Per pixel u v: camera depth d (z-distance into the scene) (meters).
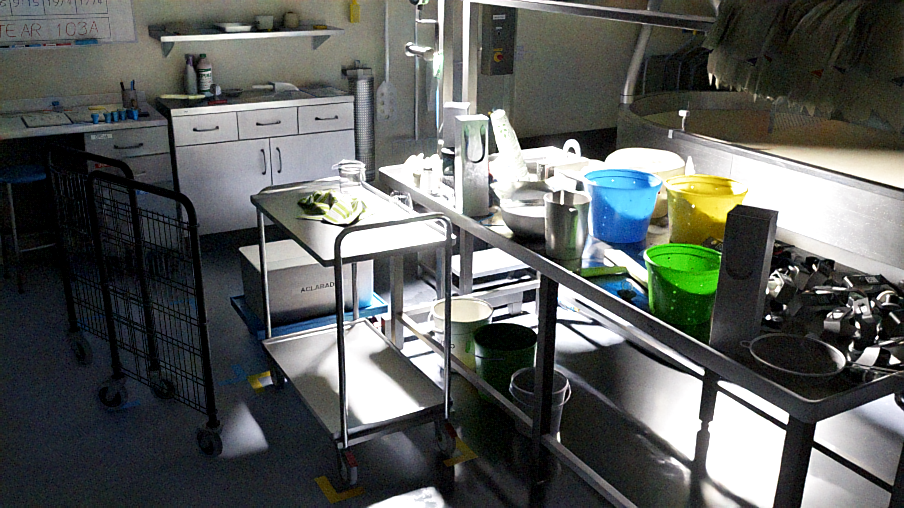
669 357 3.412
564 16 6.104
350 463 2.849
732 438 3.236
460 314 3.852
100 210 4.436
